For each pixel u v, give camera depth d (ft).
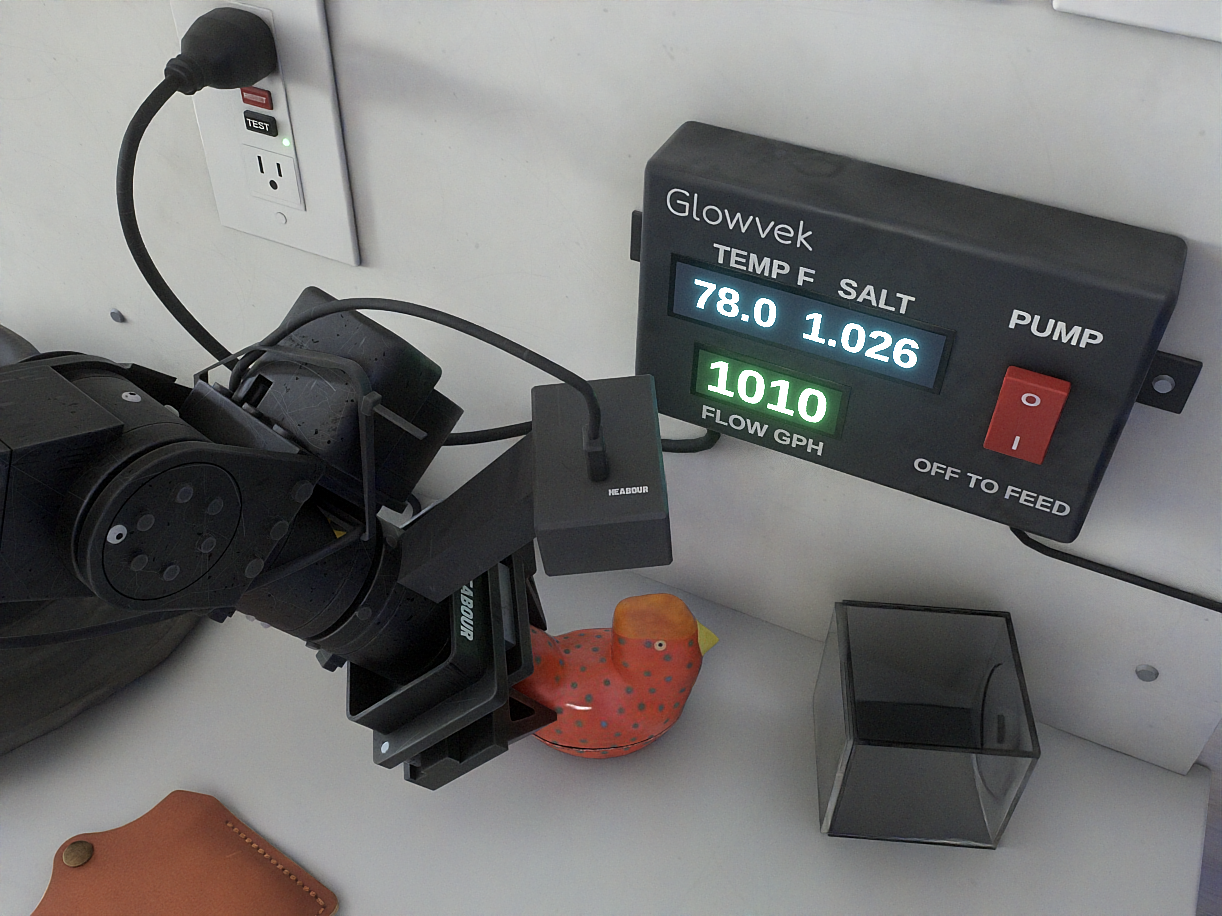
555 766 1.839
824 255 1.395
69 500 1.125
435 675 1.505
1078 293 1.286
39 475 1.092
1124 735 1.857
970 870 1.728
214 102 1.846
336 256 1.941
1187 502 1.549
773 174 1.408
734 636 2.038
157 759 1.829
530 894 1.683
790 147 1.458
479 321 1.912
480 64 1.607
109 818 1.753
